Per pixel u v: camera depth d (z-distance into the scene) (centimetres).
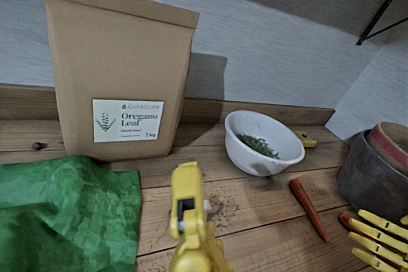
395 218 51.6
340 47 75.5
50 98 50.9
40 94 49.6
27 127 50.5
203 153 60.8
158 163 52.9
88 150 43.2
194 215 11.0
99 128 40.2
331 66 80.2
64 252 32.2
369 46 80.1
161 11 37.2
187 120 70.2
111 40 35.2
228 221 45.1
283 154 64.8
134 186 44.7
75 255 32.5
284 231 47.1
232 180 55.2
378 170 51.9
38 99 50.2
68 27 32.2
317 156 77.1
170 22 38.9
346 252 47.2
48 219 32.5
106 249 34.1
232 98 73.9
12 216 29.6
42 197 37.1
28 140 47.6
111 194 39.8
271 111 81.7
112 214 38.4
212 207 43.9
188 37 41.5
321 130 96.6
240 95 74.3
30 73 48.3
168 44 39.8
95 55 34.2
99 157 45.6
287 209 52.4
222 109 72.3
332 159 78.4
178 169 13.6
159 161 53.5
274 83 76.0
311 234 48.4
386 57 81.1
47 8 30.8
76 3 32.1
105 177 44.1
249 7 55.4
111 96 37.4
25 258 27.3
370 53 82.9
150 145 48.9
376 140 55.3
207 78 65.2
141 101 39.9
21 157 43.7
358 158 57.8
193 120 71.1
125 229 36.8
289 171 65.2
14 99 48.4
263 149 67.0
